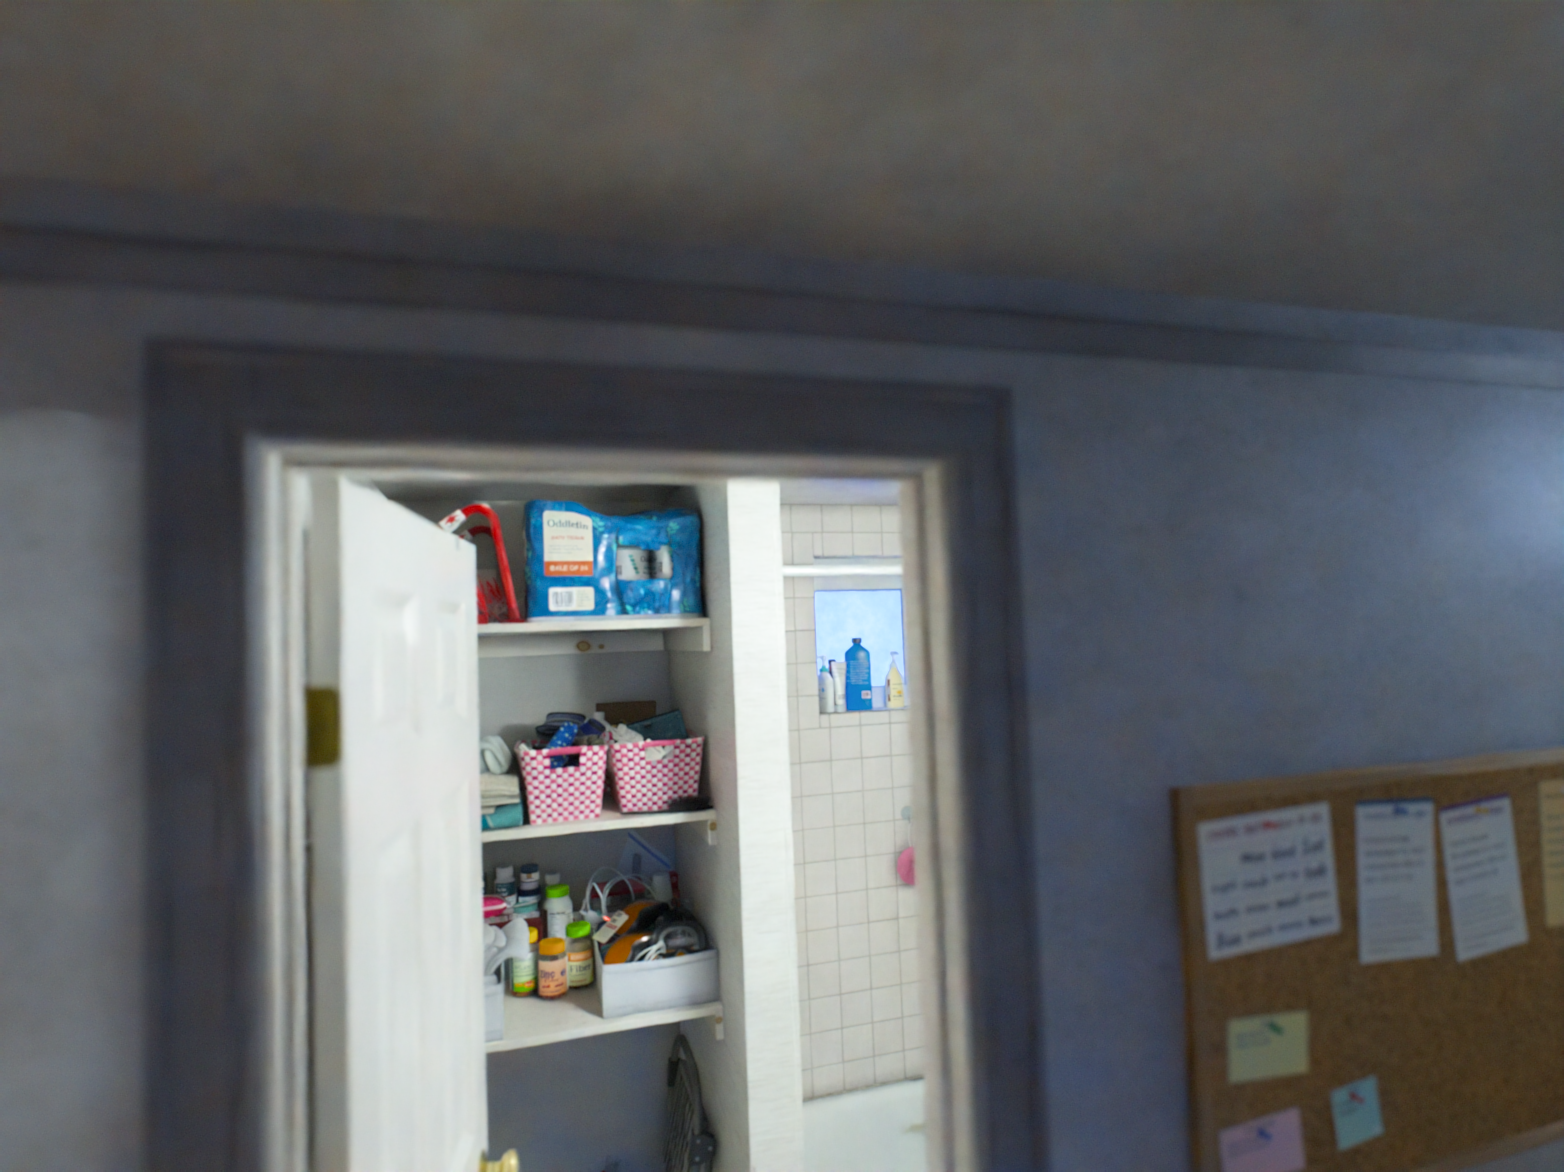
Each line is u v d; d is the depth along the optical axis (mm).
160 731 771
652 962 2081
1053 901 1050
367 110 702
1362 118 765
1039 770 1054
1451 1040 1208
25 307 775
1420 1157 1179
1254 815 1128
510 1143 2505
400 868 1125
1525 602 1321
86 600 776
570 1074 2565
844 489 2622
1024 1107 1007
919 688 1075
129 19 592
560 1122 2549
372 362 840
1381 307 1237
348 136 736
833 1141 2701
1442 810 1226
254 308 829
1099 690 1086
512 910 2408
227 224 826
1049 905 1048
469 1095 1491
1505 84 723
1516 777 1274
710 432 942
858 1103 2755
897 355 1029
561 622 2039
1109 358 1117
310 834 1478
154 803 766
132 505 790
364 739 999
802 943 2789
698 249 964
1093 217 932
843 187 850
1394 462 1257
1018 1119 1004
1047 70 683
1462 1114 1206
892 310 1006
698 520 2178
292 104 690
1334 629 1205
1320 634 1197
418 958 1212
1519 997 1251
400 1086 1098
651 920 2308
